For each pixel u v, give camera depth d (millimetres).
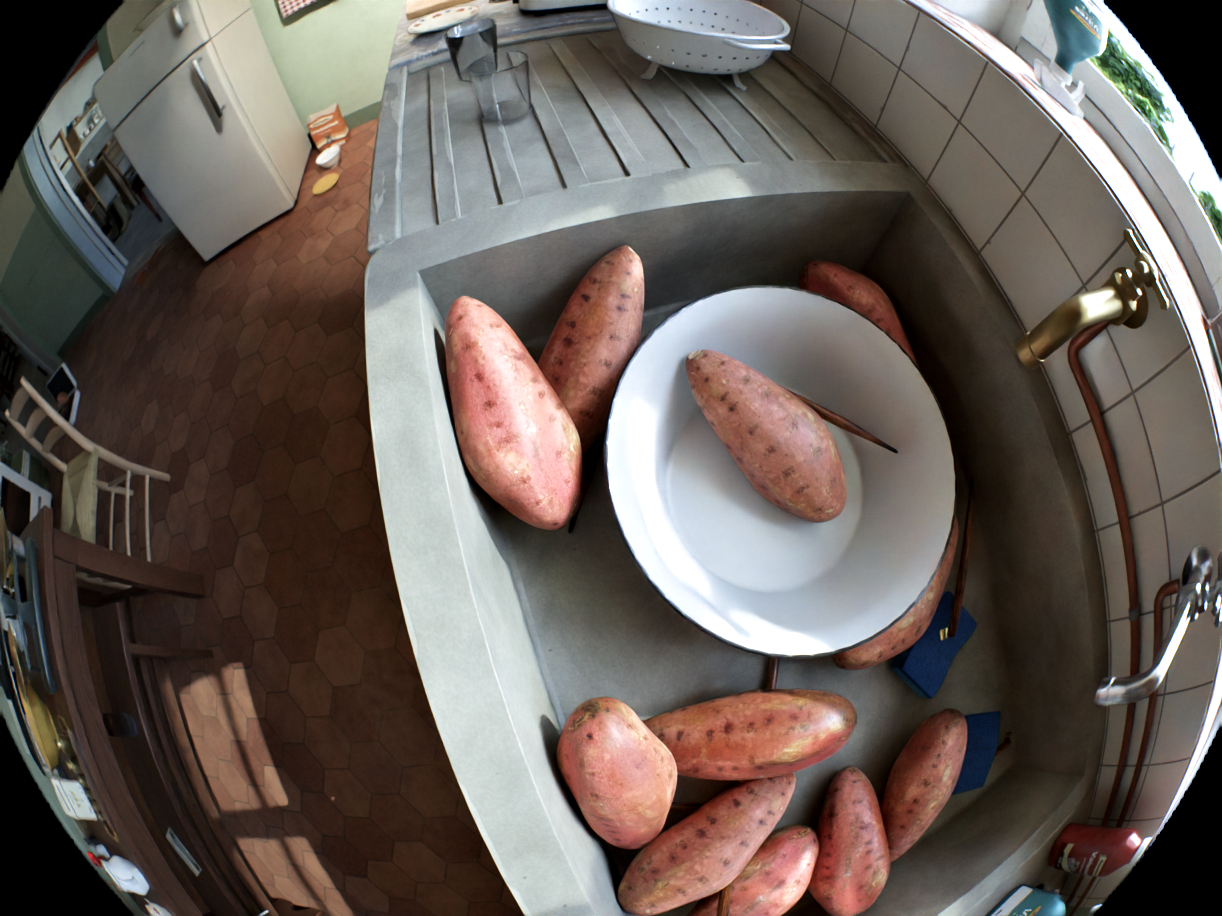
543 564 444
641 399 403
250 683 993
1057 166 206
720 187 386
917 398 397
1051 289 287
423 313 351
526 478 355
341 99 1548
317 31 1090
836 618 354
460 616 277
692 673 412
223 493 1173
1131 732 148
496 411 347
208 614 1048
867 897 243
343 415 1249
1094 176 163
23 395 380
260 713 965
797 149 423
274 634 1048
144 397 1296
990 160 292
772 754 302
